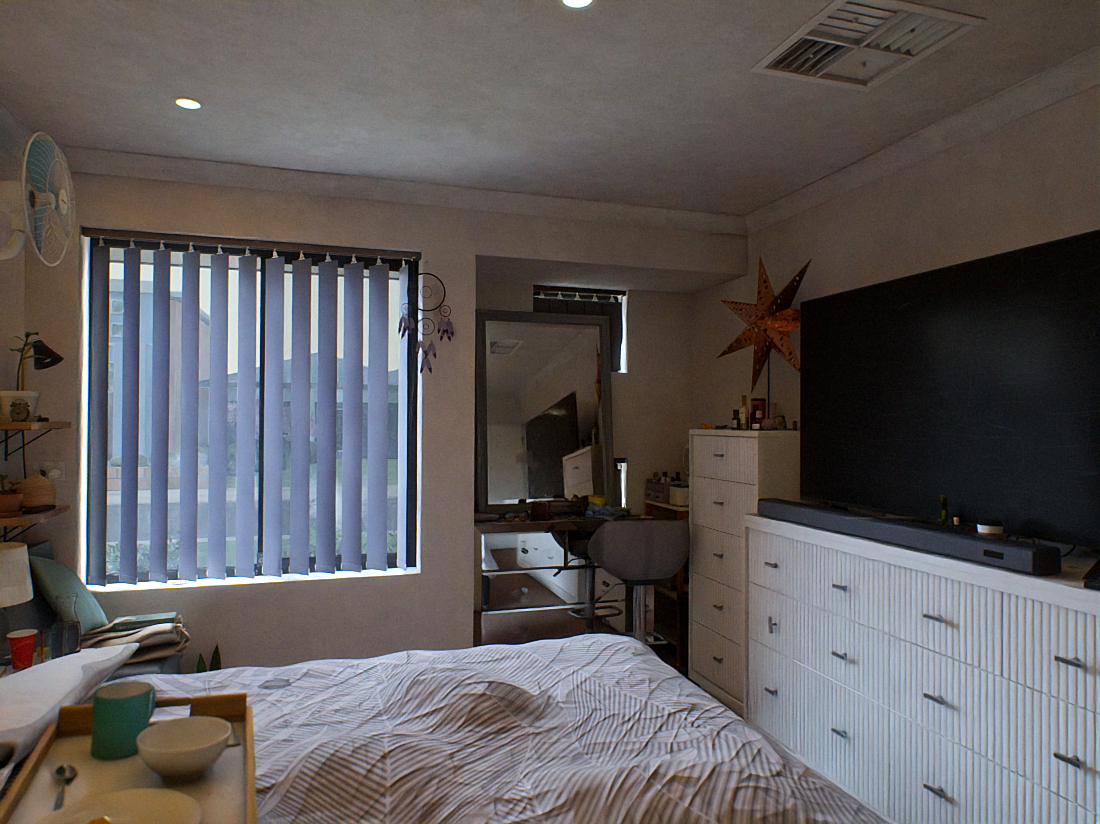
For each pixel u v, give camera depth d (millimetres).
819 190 3347
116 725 1128
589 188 3422
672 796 1342
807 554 2654
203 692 1954
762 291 3474
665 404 4486
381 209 3369
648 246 3778
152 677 2040
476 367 4067
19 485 2757
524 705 1815
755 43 2100
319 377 3368
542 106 2530
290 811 1336
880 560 2291
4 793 1432
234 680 2033
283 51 2161
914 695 2172
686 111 2564
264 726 1722
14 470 2857
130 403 3100
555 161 3067
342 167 3154
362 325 3350
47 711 1538
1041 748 1792
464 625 3470
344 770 1419
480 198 3485
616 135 2784
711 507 3462
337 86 2386
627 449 4406
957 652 2028
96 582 3057
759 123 2664
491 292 4158
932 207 2762
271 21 1998
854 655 2419
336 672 2101
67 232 2426
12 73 2308
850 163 3072
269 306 3295
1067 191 2262
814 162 3062
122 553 3116
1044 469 2016
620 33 2050
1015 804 1856
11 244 2309
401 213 3396
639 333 4436
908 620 2197
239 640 3170
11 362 2820
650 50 2143
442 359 3449
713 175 3231
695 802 1325
